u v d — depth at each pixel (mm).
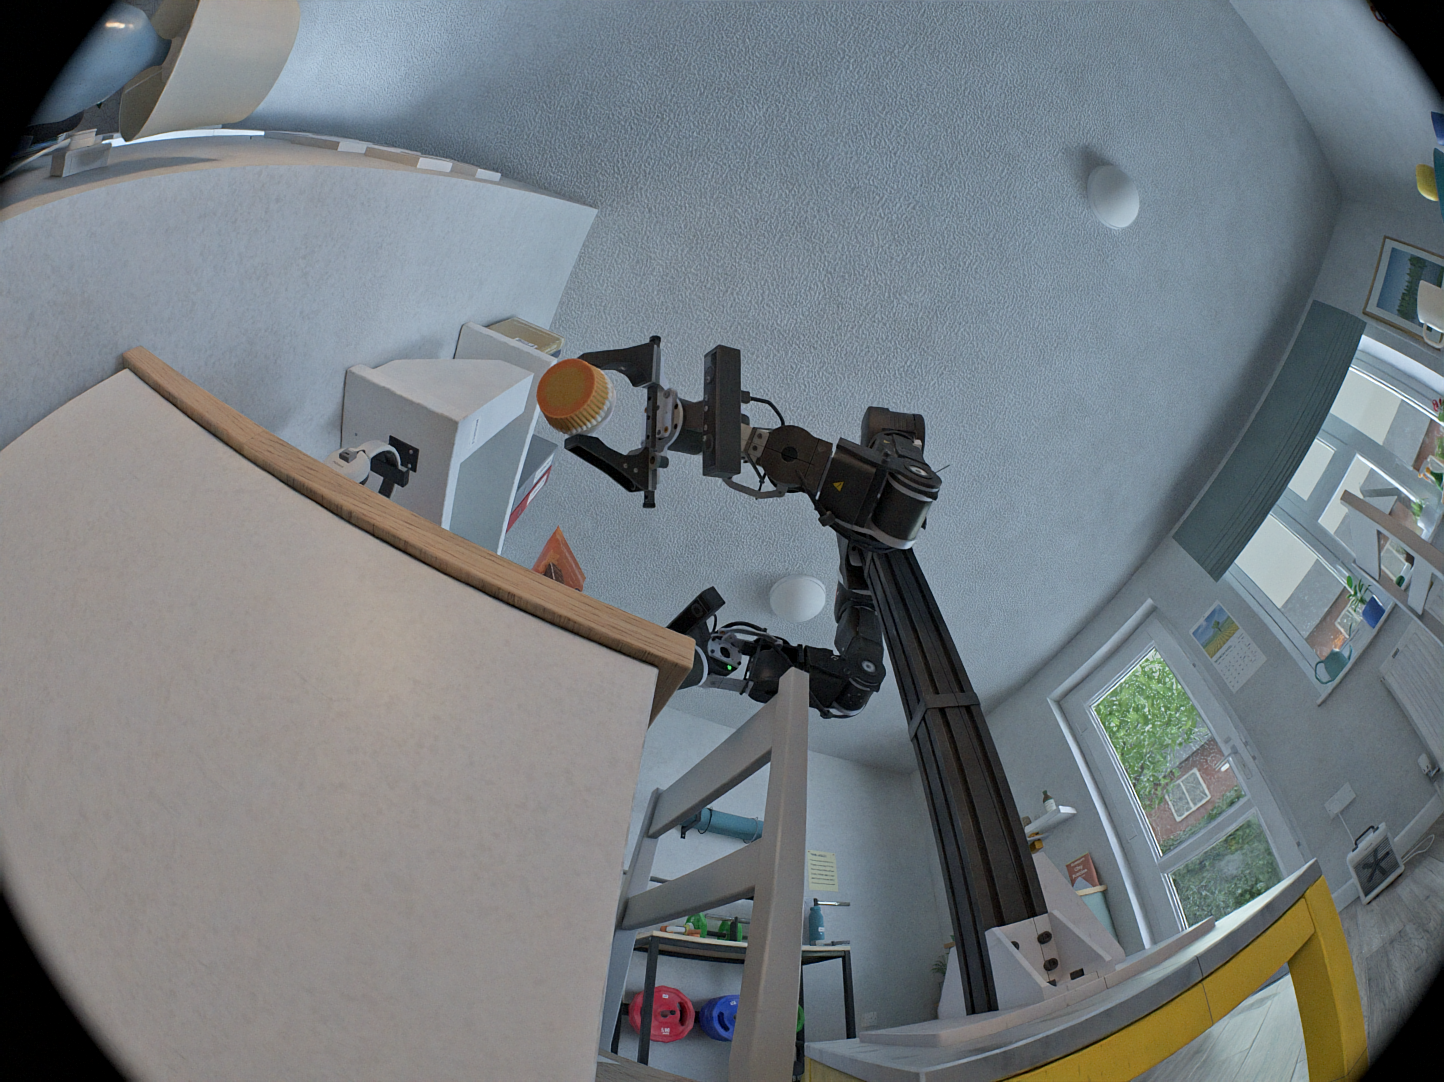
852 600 810
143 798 60
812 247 1460
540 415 1811
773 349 1669
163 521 141
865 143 1237
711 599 621
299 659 166
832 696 651
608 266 1499
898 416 663
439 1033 83
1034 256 1398
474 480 1194
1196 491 1891
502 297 1102
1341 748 671
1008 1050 91
